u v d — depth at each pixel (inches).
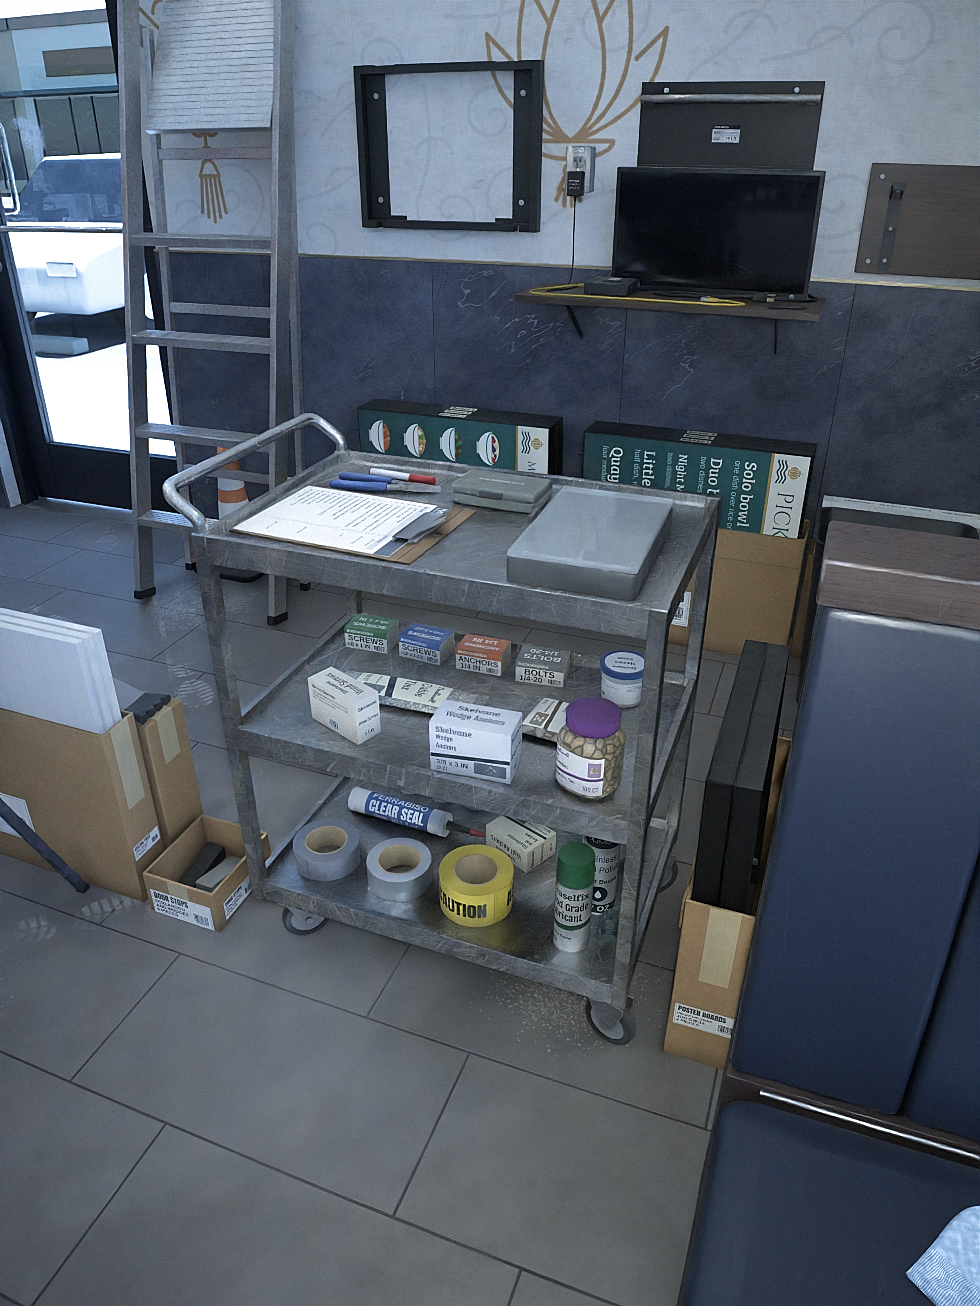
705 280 96.24
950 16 81.13
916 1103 37.69
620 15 90.57
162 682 104.82
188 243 105.94
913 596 30.57
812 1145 37.65
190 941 70.97
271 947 70.49
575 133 97.15
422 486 62.00
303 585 123.42
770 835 74.85
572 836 72.36
